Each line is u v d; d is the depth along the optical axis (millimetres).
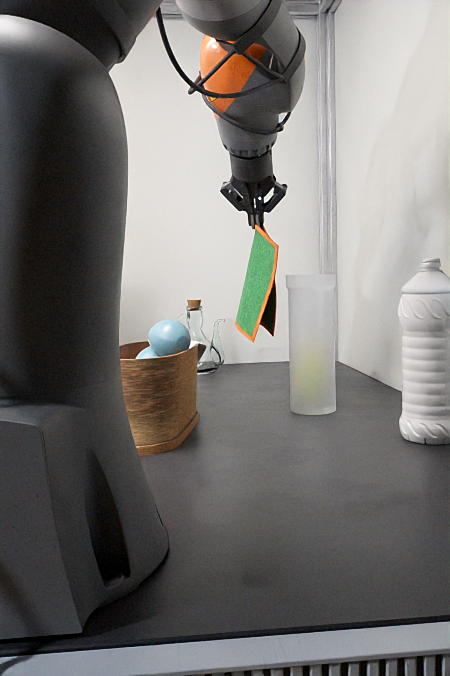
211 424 1013
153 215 1662
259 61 925
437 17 1019
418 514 612
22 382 448
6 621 410
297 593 467
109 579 480
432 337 841
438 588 468
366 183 1410
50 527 407
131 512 498
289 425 991
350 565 509
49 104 417
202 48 941
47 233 430
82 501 460
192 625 428
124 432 520
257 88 872
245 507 644
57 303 449
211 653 401
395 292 1255
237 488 703
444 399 848
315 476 737
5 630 410
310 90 1668
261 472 758
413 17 1115
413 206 1147
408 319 855
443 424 849
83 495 462
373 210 1369
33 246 428
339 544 550
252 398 1219
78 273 453
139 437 849
